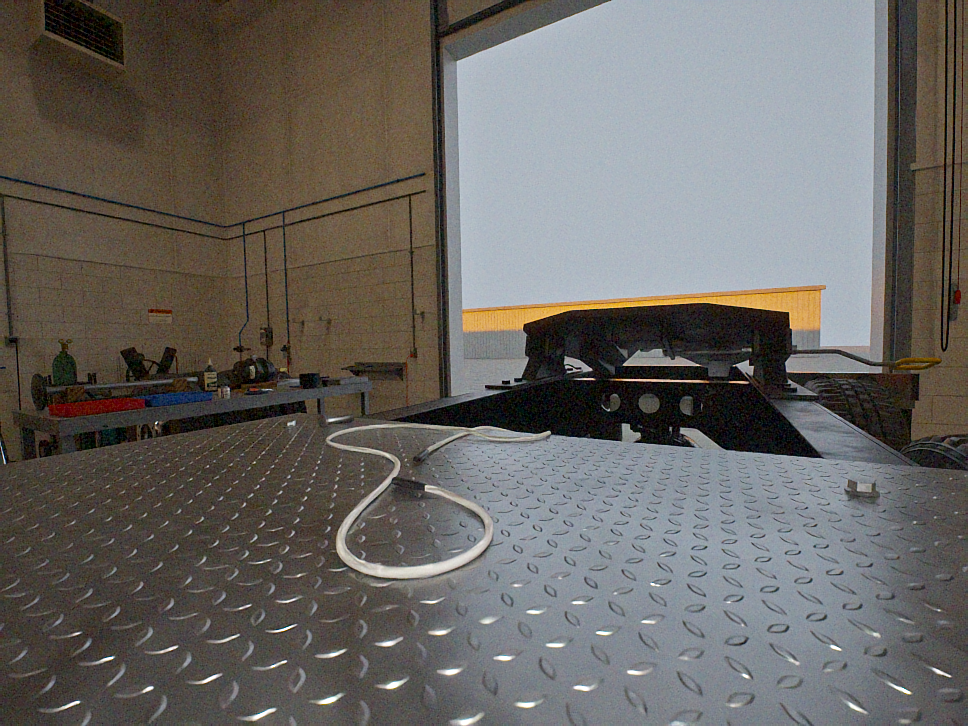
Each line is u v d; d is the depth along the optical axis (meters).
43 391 2.344
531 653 0.155
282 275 6.216
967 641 0.152
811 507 0.282
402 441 0.508
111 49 4.850
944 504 0.279
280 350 6.110
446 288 4.837
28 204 4.803
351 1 5.285
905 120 2.839
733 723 0.123
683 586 0.195
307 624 0.173
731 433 1.527
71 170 5.134
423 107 4.852
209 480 0.368
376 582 0.204
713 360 1.562
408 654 0.155
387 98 5.096
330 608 0.184
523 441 0.495
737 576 0.202
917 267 2.930
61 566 0.222
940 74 2.809
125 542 0.250
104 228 5.435
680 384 1.600
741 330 1.330
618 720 0.126
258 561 0.226
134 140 5.706
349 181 5.469
